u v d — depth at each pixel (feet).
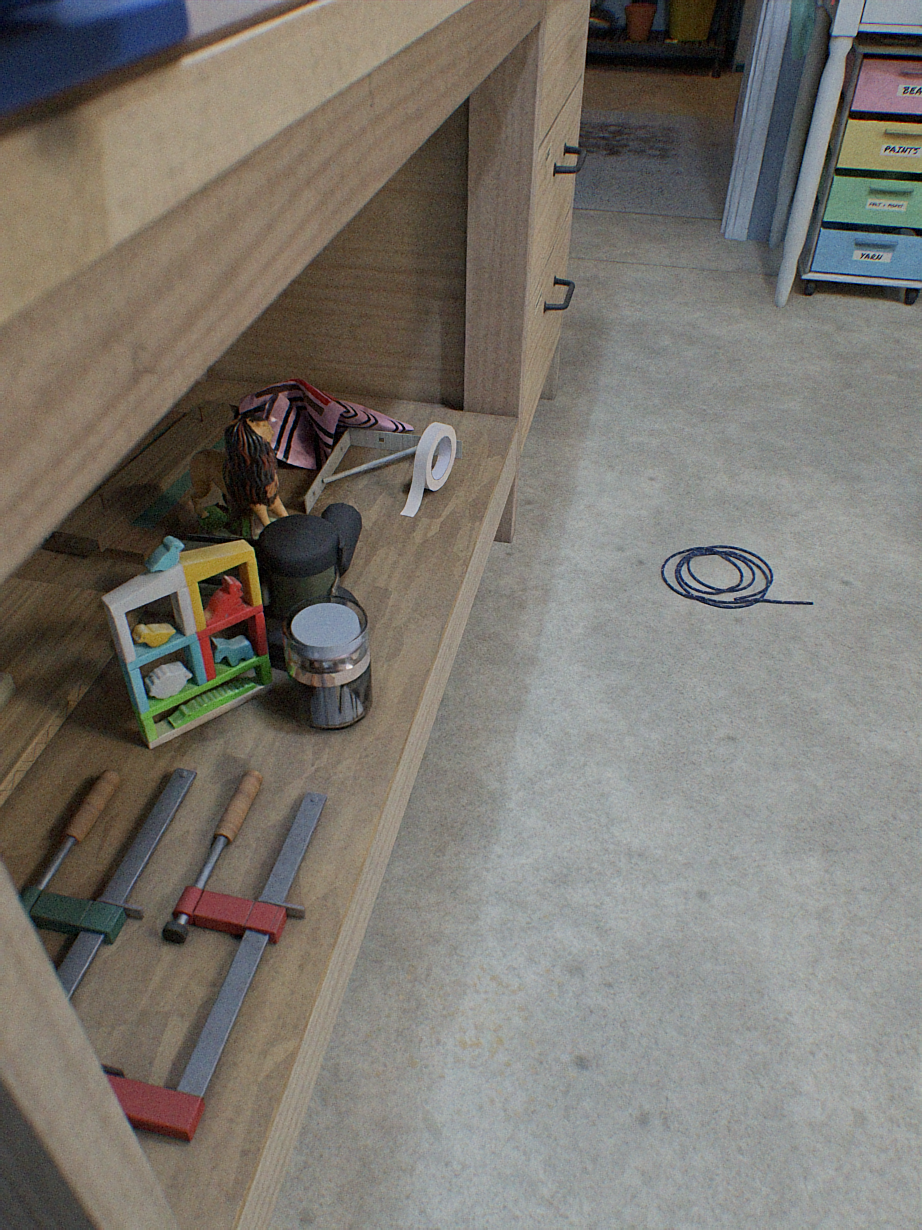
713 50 14.898
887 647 4.688
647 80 14.976
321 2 1.245
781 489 5.794
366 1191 2.807
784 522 5.520
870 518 5.561
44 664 3.293
